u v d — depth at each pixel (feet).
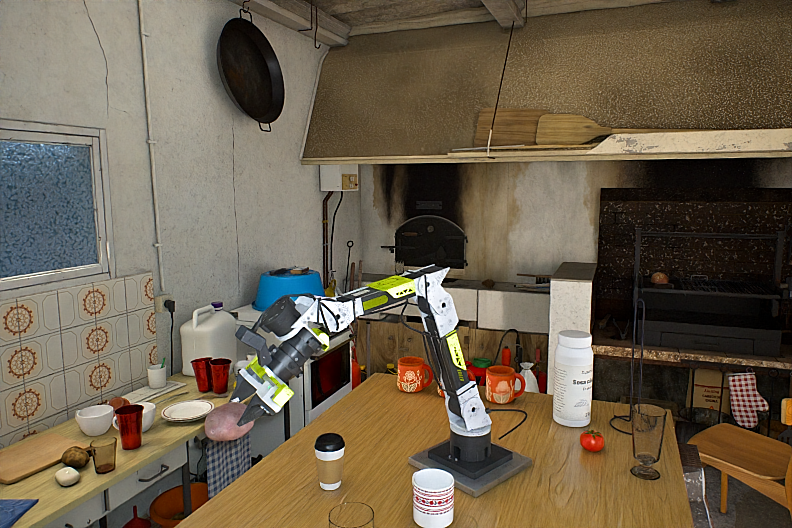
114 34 7.535
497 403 5.574
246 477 4.193
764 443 8.583
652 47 10.078
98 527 7.646
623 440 4.768
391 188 14.477
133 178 7.932
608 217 12.518
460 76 11.232
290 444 4.719
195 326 8.450
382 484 4.089
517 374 5.566
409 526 3.589
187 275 9.005
